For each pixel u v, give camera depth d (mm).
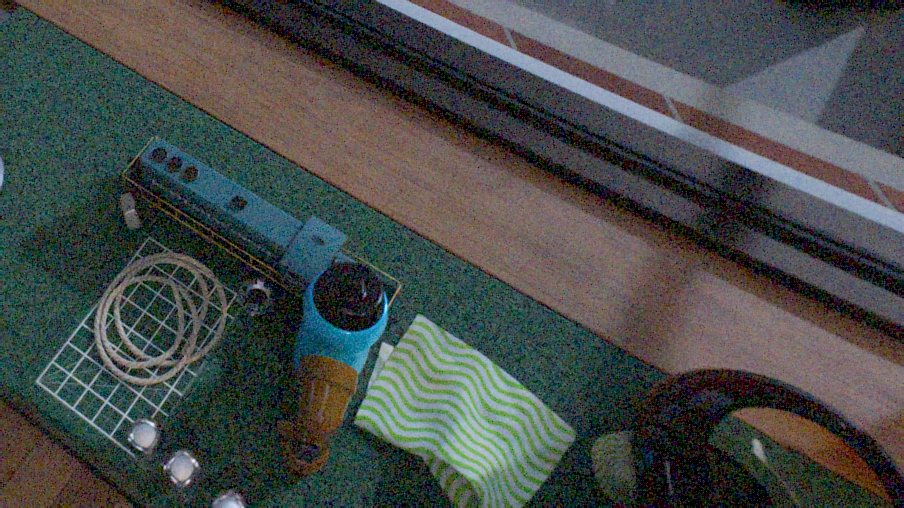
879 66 1772
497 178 1010
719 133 1067
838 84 1753
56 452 1409
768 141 1061
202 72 1098
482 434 850
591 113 1033
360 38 1099
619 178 987
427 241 970
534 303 931
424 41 1094
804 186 1029
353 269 722
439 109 1048
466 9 1181
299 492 835
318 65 1101
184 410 873
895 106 1725
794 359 902
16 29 1139
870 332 916
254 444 858
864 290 919
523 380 889
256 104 1071
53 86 1090
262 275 950
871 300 914
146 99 1078
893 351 907
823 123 1709
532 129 1022
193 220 928
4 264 963
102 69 1103
